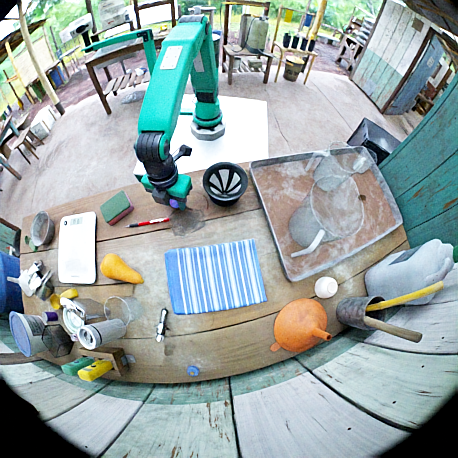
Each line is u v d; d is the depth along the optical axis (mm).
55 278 365
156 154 286
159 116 281
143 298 396
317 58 3066
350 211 546
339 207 549
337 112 2115
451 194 322
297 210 532
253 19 1354
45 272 362
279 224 510
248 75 2285
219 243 479
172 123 295
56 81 2122
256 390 254
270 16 4714
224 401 226
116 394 203
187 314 393
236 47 1833
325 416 109
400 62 1494
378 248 499
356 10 4601
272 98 2060
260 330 388
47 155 1498
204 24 298
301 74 2501
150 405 192
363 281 450
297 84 2311
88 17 259
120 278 375
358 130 1596
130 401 190
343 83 2624
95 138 1626
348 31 3847
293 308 399
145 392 248
